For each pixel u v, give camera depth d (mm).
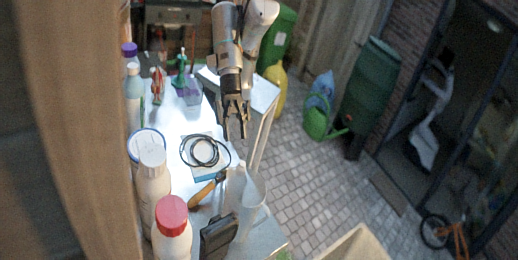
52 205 137
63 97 104
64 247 162
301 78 4021
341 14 3191
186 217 399
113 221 175
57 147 113
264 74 2745
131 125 713
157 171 458
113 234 182
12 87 86
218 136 954
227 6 708
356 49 3079
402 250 2045
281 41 3091
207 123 986
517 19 1374
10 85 85
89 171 138
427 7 2182
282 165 2373
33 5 73
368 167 2900
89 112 120
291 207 2028
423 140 3320
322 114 2930
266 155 2403
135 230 199
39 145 112
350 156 2809
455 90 5388
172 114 946
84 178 137
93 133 128
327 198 2250
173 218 387
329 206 2181
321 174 2483
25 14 71
